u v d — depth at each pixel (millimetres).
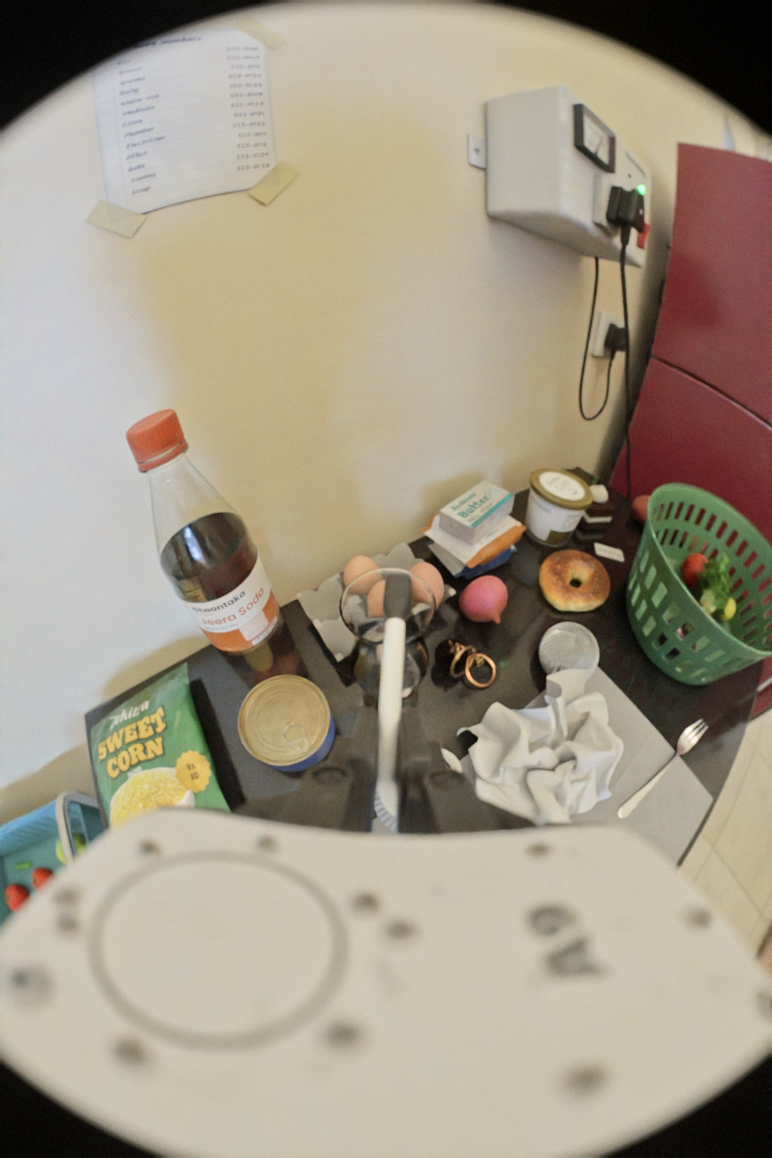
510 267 241
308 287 187
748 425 291
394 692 115
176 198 84
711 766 232
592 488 459
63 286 84
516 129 78
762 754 803
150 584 281
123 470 203
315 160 101
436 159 122
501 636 367
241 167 85
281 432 268
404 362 280
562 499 391
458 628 376
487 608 341
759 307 152
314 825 57
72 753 327
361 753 85
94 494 197
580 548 455
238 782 273
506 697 321
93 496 197
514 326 305
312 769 79
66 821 213
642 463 534
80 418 155
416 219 171
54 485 168
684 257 205
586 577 394
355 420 300
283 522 334
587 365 420
